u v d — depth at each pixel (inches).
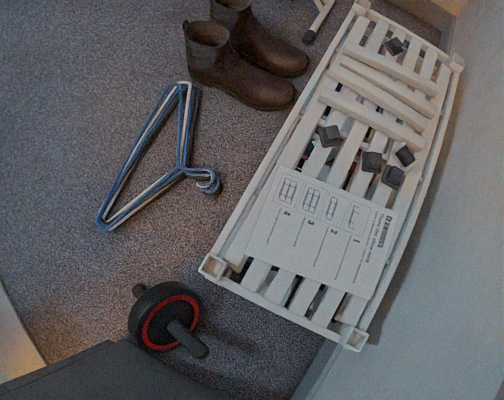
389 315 21.79
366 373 19.79
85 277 30.27
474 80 24.52
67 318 29.14
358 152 32.12
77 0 38.39
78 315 29.31
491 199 15.99
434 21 38.81
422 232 23.59
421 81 22.95
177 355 29.05
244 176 33.34
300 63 34.63
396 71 23.06
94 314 29.47
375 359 19.88
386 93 22.46
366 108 22.07
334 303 19.87
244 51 35.36
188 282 30.76
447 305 15.59
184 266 31.09
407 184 21.86
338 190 21.48
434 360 13.84
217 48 28.68
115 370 21.01
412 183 21.89
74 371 17.11
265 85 33.38
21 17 37.75
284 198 21.21
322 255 20.49
